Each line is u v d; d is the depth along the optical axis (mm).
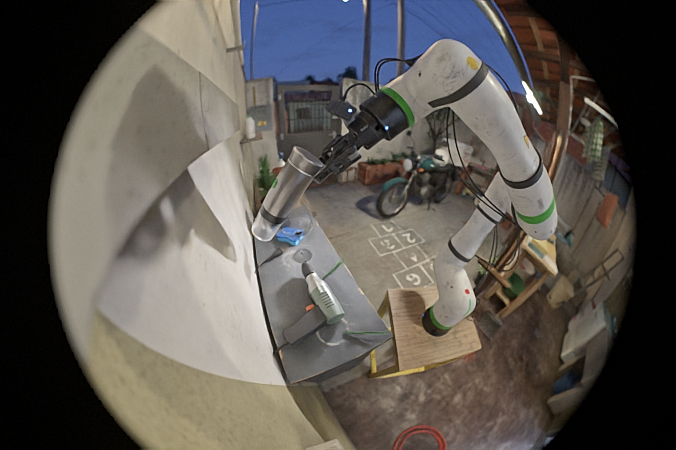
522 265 1320
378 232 2250
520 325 998
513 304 1012
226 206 404
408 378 900
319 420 347
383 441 505
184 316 106
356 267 1781
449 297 488
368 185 3455
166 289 93
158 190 61
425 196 2480
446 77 131
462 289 473
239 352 190
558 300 859
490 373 741
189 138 106
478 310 1282
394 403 752
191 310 123
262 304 508
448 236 2225
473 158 3098
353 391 851
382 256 1912
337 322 456
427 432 496
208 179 280
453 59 103
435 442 403
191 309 124
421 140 3766
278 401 204
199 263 181
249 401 126
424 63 141
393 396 799
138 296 54
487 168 2758
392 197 2313
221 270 259
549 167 466
